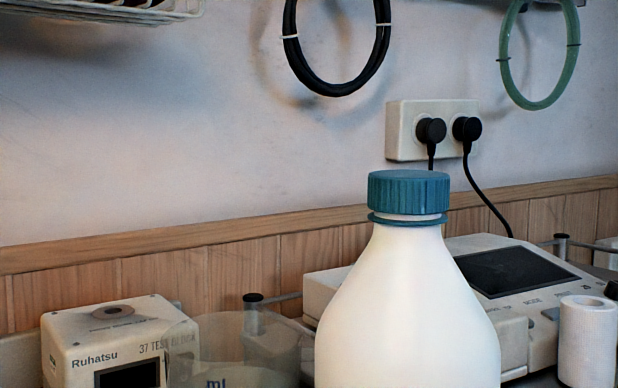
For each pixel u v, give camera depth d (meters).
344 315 0.273
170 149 0.690
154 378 0.534
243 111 0.736
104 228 0.660
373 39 0.836
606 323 0.556
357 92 0.833
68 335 0.528
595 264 1.191
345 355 0.265
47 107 0.613
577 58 1.101
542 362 0.602
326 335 0.278
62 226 0.636
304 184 0.802
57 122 0.620
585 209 1.166
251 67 0.735
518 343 0.579
